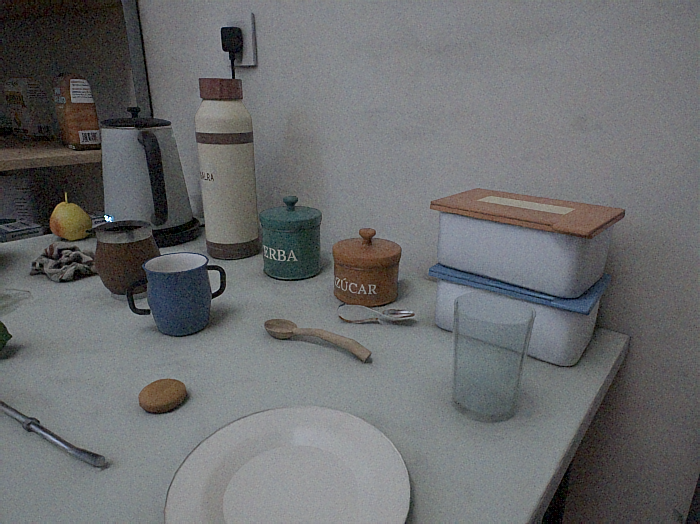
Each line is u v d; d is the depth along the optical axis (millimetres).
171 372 504
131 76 1153
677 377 587
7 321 611
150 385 454
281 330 589
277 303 667
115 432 418
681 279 558
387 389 479
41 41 1384
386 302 664
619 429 646
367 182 798
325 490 353
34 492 358
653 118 535
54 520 336
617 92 549
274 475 366
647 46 523
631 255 582
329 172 845
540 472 380
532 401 465
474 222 537
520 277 517
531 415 445
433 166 715
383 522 316
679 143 527
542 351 527
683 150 526
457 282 561
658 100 529
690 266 549
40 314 630
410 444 406
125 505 347
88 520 335
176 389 450
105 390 474
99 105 1281
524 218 494
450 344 565
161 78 1081
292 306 659
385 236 804
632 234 576
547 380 499
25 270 776
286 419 411
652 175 549
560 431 425
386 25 705
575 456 695
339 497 347
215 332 587
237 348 551
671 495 628
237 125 768
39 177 1656
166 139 879
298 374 502
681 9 499
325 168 848
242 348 551
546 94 595
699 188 526
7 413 432
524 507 348
